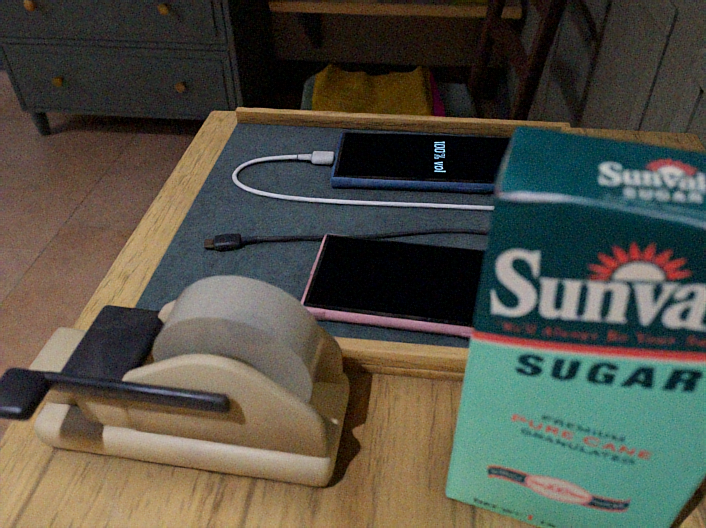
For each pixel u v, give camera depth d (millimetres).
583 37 1091
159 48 1885
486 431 239
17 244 1708
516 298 192
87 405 280
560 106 1242
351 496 286
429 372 333
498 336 205
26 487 292
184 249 414
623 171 172
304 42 2288
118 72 1947
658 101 708
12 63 1979
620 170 173
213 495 288
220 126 558
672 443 207
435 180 454
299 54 2322
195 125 2211
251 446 280
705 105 586
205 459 284
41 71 1981
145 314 297
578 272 178
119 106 2034
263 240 415
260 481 293
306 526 276
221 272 395
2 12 1863
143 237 436
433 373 333
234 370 245
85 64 1943
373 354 329
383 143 495
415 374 336
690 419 198
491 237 182
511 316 197
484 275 192
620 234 165
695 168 173
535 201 167
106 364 274
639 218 160
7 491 291
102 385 256
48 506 285
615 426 210
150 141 2129
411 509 281
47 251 1683
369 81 1322
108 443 290
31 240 1721
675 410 197
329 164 487
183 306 255
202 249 413
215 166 492
